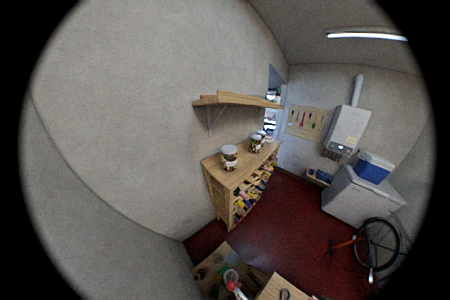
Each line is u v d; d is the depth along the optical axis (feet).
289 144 5.218
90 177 0.417
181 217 1.783
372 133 1.427
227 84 1.430
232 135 2.078
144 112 0.762
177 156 1.285
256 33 1.261
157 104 0.836
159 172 1.132
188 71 0.910
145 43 0.429
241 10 0.755
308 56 2.153
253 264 1.725
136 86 0.591
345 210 1.920
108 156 0.570
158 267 0.630
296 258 1.576
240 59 1.359
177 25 0.499
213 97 0.724
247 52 1.381
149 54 0.520
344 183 2.143
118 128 0.599
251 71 1.703
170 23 0.442
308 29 0.975
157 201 1.212
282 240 2.319
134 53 0.416
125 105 0.583
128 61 0.418
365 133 1.698
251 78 1.798
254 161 1.631
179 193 1.533
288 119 4.706
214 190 2.060
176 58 0.730
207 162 1.613
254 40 1.332
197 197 1.967
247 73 1.646
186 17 0.484
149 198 1.088
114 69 0.361
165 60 0.664
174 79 0.845
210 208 2.635
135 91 0.605
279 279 0.541
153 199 1.146
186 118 1.182
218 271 1.195
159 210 1.279
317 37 1.089
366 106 1.396
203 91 1.190
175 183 1.403
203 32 0.724
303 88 3.403
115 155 0.633
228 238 2.651
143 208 1.028
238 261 1.429
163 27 0.431
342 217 2.001
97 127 0.424
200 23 0.622
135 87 0.588
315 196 3.827
